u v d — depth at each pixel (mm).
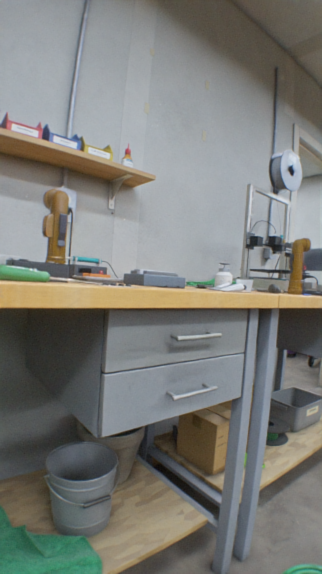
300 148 2277
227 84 1625
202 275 1599
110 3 1145
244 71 1712
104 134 1192
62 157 991
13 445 1047
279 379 2058
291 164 1435
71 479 932
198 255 1570
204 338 673
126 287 540
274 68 1907
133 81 1253
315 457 1614
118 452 1000
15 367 1042
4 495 914
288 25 1750
